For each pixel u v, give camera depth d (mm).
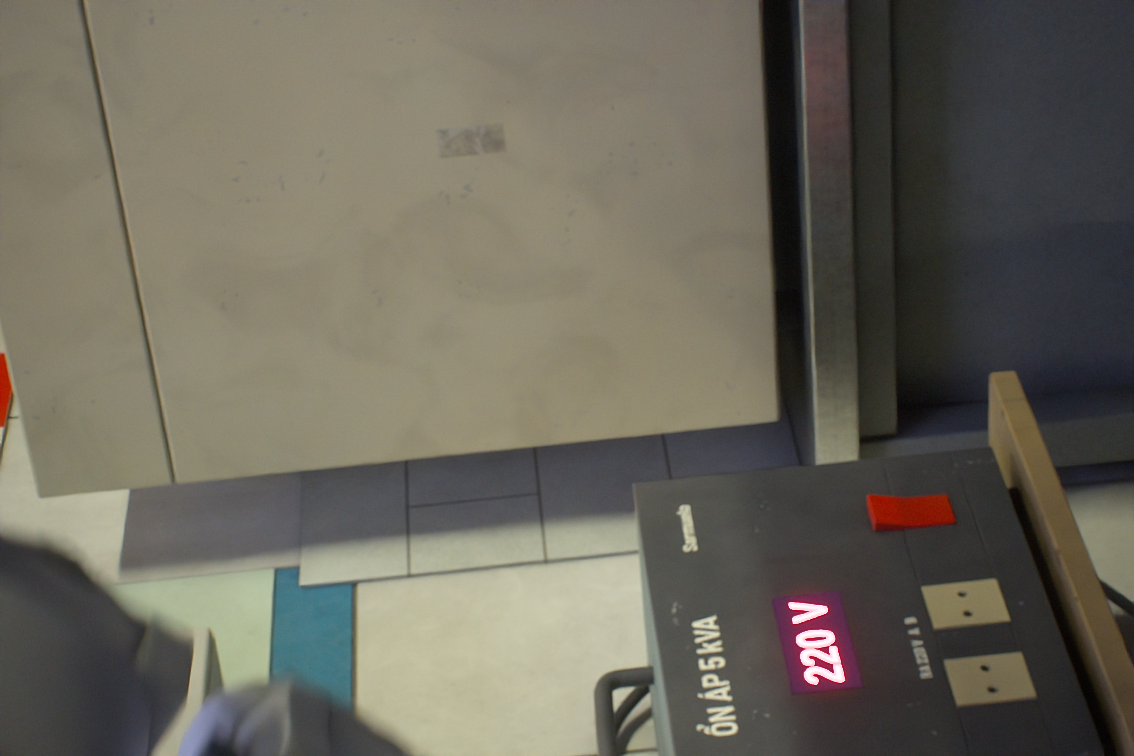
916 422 1923
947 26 1783
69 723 112
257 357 1843
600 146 1776
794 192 1845
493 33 1727
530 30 1728
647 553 1591
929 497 1614
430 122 1758
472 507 1978
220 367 1845
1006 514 1597
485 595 1890
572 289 1833
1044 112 1823
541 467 2016
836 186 1771
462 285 1825
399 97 1746
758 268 1835
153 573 1945
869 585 1547
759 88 1762
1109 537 1890
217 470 1890
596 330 1852
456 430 1887
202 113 1742
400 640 1852
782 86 1852
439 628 1861
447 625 1863
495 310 1837
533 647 1834
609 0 1721
